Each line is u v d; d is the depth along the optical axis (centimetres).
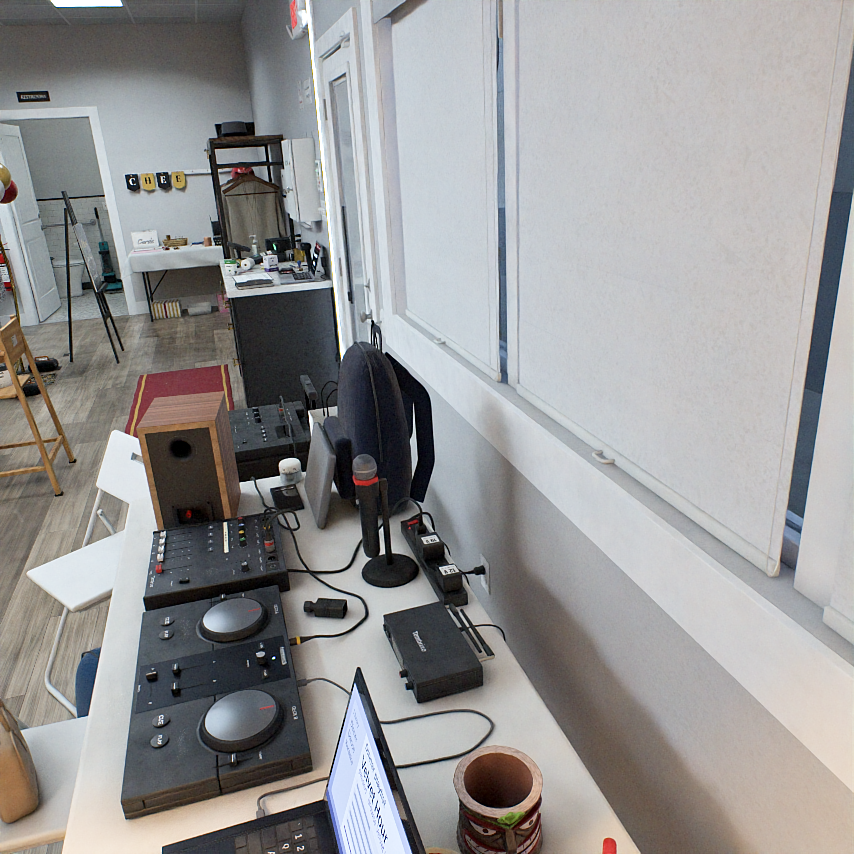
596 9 129.9
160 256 768.9
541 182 160.5
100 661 138.7
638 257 128.5
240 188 576.3
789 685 97.7
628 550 134.5
